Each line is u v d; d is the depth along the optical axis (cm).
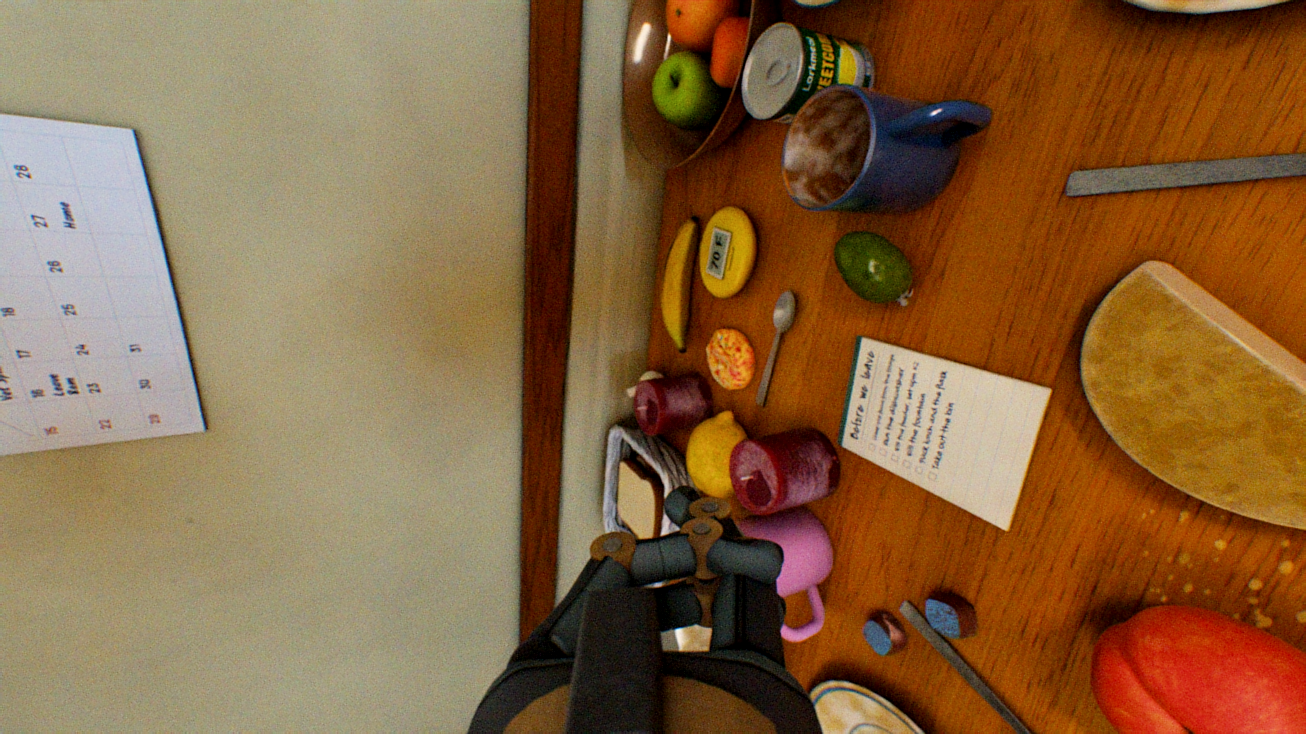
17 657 56.9
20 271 46.4
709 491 57.9
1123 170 29.0
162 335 52.0
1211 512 27.6
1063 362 32.3
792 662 56.5
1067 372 32.2
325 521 66.5
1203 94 26.7
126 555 57.9
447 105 56.7
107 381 51.5
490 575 81.5
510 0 56.0
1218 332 24.6
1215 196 26.5
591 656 8.8
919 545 42.0
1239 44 25.6
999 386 35.3
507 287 66.8
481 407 70.9
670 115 55.7
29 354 48.4
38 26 42.6
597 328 74.9
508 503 78.3
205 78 47.6
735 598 14.4
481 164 60.4
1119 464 30.5
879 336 43.6
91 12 43.5
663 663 10.5
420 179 58.0
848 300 46.1
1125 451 28.2
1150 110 28.3
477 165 60.2
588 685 8.3
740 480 49.8
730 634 13.2
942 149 35.2
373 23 51.5
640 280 75.4
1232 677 22.9
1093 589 32.1
